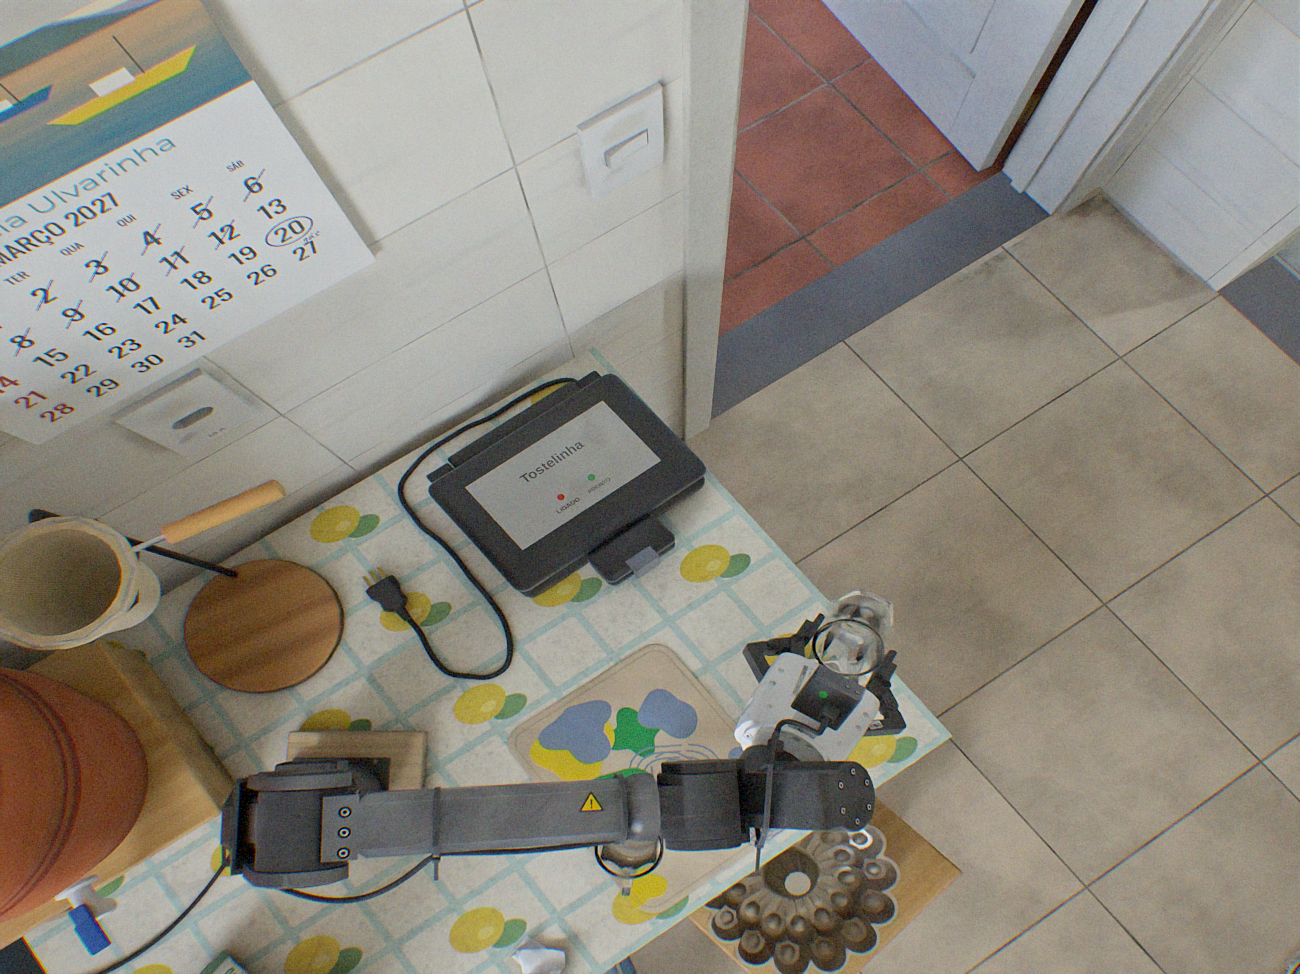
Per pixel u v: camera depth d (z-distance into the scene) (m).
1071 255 2.154
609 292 1.210
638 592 1.198
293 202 0.731
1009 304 2.125
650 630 1.186
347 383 1.037
